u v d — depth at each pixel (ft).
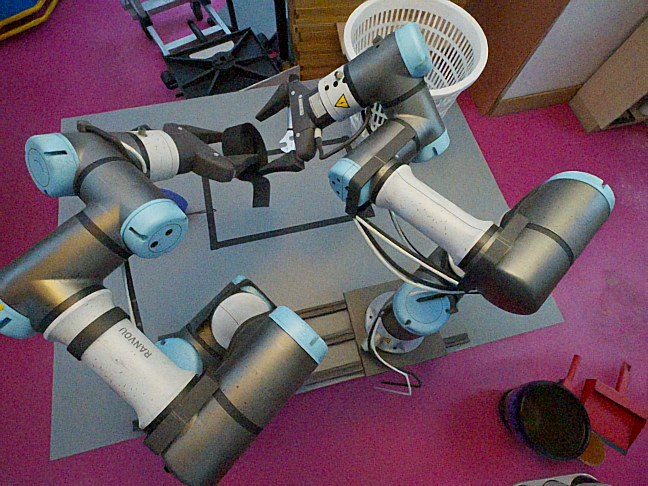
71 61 6.632
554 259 1.110
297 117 1.635
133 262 2.596
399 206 1.328
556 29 4.933
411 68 1.338
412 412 4.593
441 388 4.715
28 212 5.455
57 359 2.331
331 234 2.736
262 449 4.377
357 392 4.659
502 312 2.554
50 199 5.551
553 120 6.512
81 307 0.993
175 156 1.406
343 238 2.727
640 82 5.381
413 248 1.527
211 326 1.689
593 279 5.372
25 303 0.961
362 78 1.405
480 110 6.488
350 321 2.491
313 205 2.826
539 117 6.528
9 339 4.755
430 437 4.493
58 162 1.062
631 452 4.513
